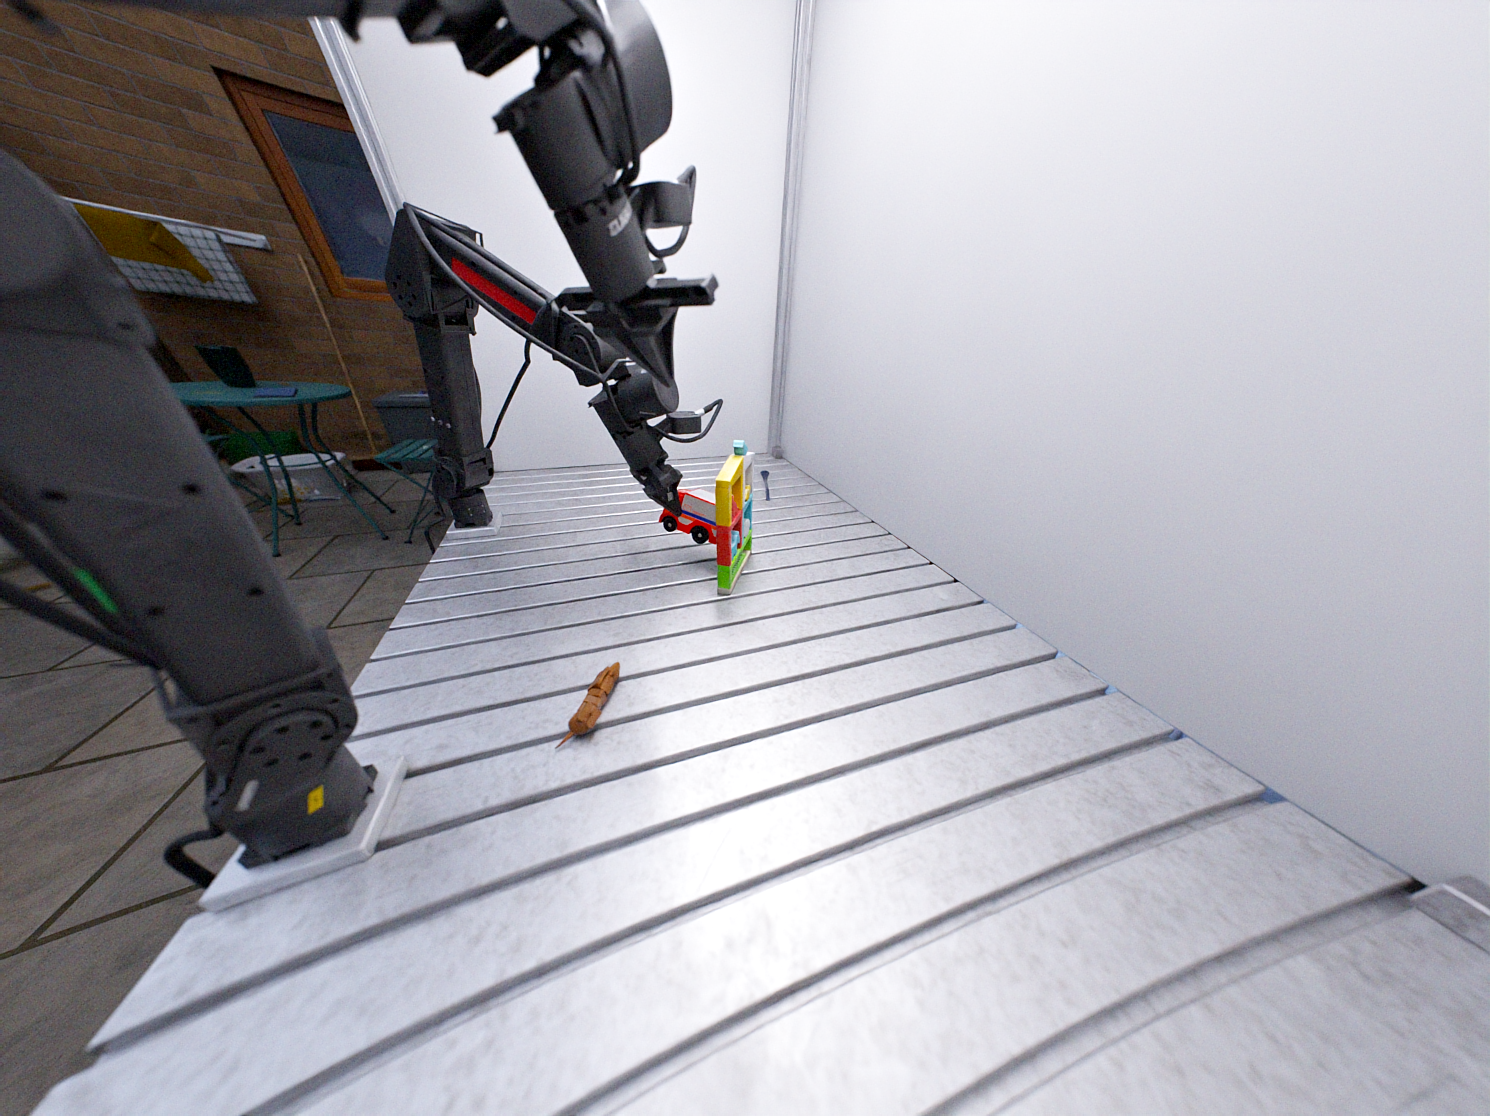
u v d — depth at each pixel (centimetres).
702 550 75.5
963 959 28.3
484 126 80.8
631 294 34.3
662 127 31.7
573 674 48.9
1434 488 31.3
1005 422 56.9
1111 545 47.2
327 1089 25.1
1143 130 41.9
